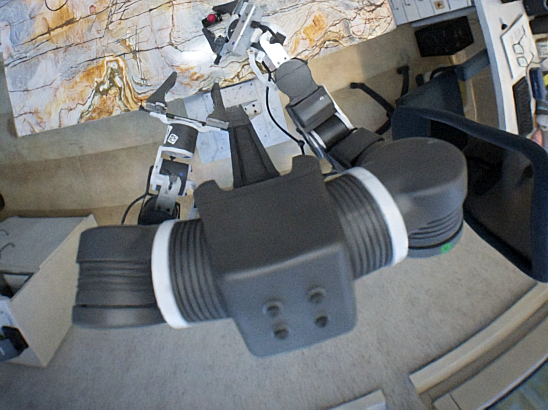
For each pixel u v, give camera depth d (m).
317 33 0.605
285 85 0.380
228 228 0.152
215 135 0.838
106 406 0.317
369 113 1.319
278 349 0.093
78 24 0.602
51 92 0.579
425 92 0.881
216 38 0.503
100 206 1.232
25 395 0.304
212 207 0.188
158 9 0.609
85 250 0.145
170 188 0.305
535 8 0.596
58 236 0.931
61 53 0.592
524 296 0.290
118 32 0.601
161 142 1.293
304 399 0.305
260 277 0.102
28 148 1.266
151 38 0.600
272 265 0.105
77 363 0.451
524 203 0.281
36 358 0.414
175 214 0.330
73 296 0.737
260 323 0.096
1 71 1.325
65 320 0.615
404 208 0.131
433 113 0.661
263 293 0.100
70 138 1.284
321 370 0.375
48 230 0.988
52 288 0.665
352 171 0.186
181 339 0.581
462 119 0.517
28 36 0.597
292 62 0.381
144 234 0.165
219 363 0.465
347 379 0.326
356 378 0.321
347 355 0.396
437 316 0.392
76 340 0.552
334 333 0.094
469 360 0.247
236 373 0.422
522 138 0.308
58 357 0.463
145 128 1.301
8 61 0.587
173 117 0.403
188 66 0.592
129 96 0.582
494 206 0.369
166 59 0.594
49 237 0.917
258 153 0.370
